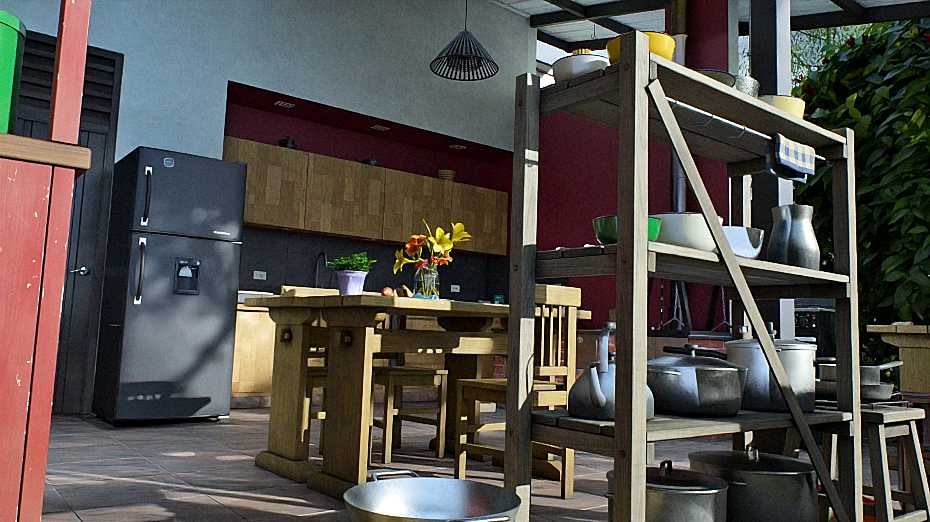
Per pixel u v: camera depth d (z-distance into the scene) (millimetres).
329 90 6143
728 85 1671
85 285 4902
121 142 5067
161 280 4400
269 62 5812
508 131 7440
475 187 7396
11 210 981
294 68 5949
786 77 2520
